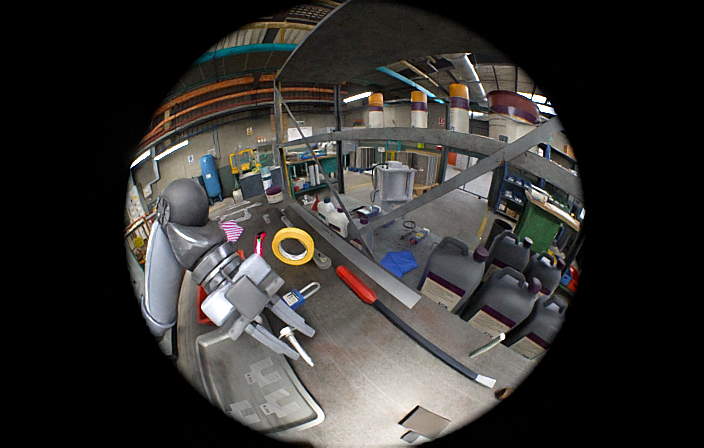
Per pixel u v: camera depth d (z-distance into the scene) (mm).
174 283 95
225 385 102
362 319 283
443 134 200
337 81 876
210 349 158
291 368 182
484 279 482
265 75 2803
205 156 2740
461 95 279
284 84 3661
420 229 920
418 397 127
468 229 2052
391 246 793
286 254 414
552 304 133
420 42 292
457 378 138
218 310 95
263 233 547
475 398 83
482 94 1727
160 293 72
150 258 63
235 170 3404
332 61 542
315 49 390
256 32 881
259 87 3187
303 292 342
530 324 166
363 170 5167
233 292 101
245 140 3725
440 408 94
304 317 284
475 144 165
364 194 3347
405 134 255
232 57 640
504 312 236
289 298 303
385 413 109
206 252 103
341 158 1313
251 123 3576
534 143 85
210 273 101
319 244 505
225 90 2446
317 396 140
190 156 2605
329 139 448
